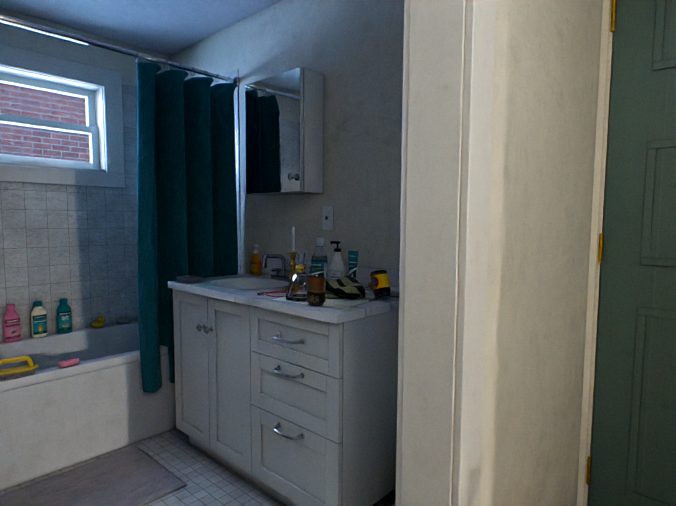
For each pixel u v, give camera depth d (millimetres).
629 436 1545
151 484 1944
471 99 847
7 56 2445
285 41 2327
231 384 1925
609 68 1524
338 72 2097
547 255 1267
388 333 1673
